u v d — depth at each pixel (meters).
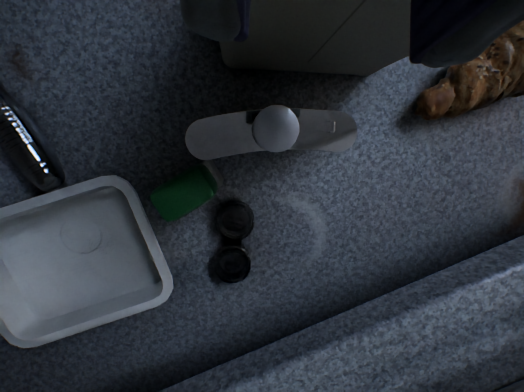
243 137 0.144
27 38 0.211
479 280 0.180
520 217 0.283
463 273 0.190
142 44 0.219
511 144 0.266
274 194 0.254
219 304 0.271
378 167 0.258
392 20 0.130
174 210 0.186
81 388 0.275
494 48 0.210
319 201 0.259
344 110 0.245
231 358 0.284
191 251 0.257
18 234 0.237
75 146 0.230
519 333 0.188
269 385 0.178
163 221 0.249
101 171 0.236
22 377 0.266
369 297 0.285
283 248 0.265
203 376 0.195
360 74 0.231
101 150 0.232
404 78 0.244
